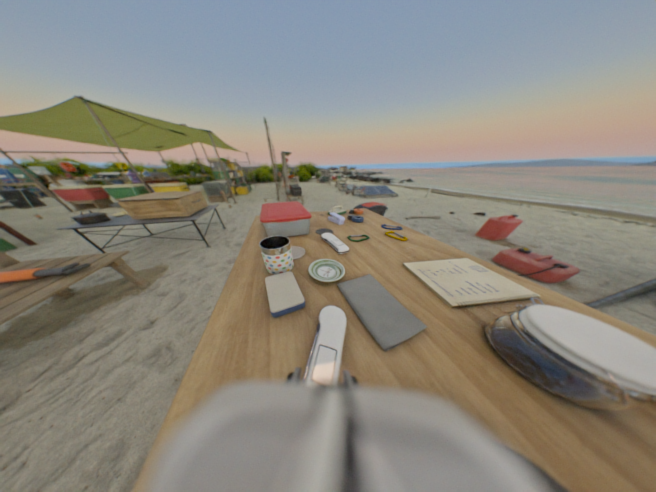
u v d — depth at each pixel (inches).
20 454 18.48
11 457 18.29
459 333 9.55
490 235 70.20
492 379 7.47
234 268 16.07
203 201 72.66
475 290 12.45
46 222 102.94
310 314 10.90
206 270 52.00
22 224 99.50
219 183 152.03
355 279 13.72
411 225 90.81
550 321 6.99
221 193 150.02
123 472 17.31
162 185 135.57
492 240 70.93
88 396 23.18
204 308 37.72
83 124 113.99
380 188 186.79
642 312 35.53
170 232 84.20
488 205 136.39
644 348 5.91
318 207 135.53
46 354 28.56
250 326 10.11
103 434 19.82
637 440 5.77
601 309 36.38
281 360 8.29
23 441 19.37
